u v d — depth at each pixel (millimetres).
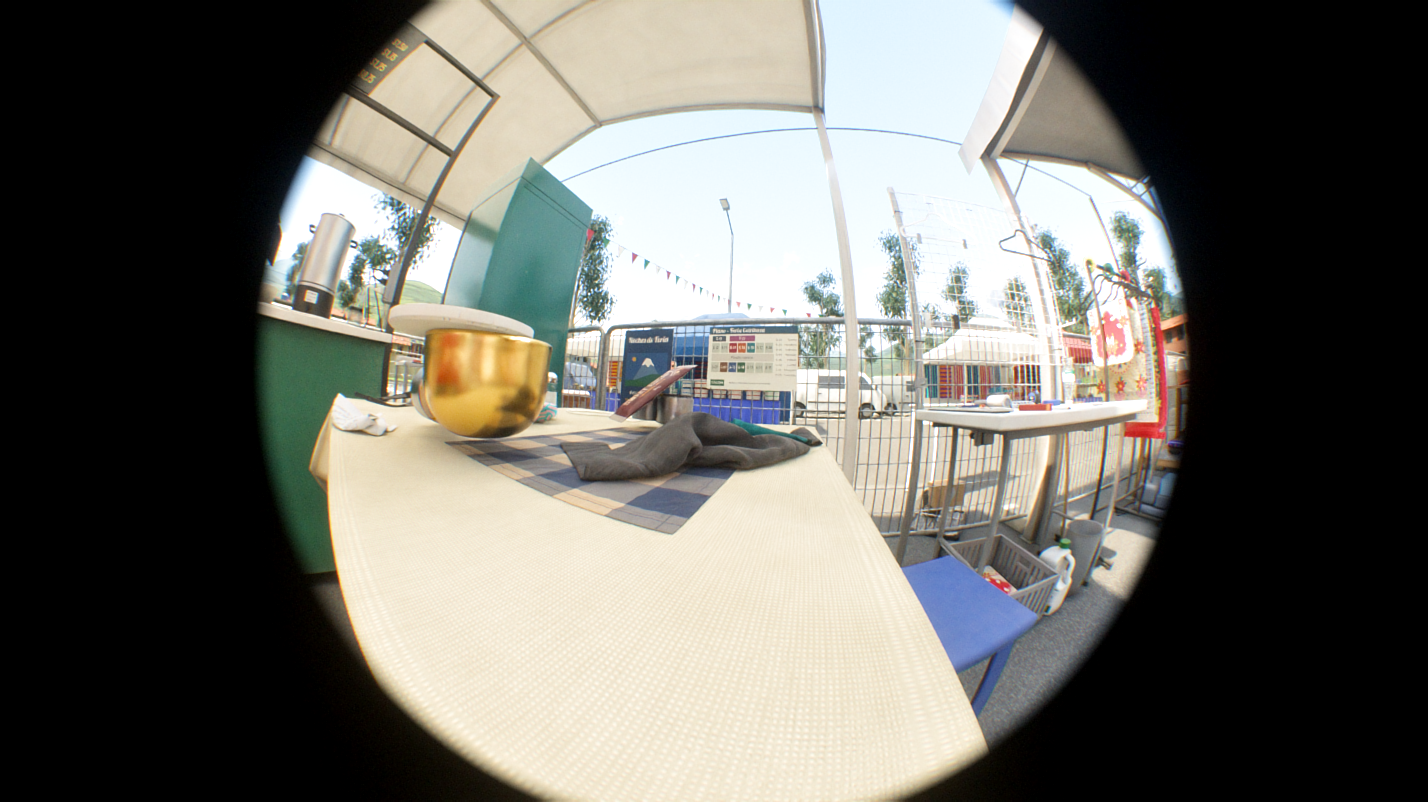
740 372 1295
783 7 632
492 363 150
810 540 103
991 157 921
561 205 1288
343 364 335
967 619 194
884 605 54
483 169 1789
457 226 2154
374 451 90
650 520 117
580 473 169
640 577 73
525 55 923
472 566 51
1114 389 436
